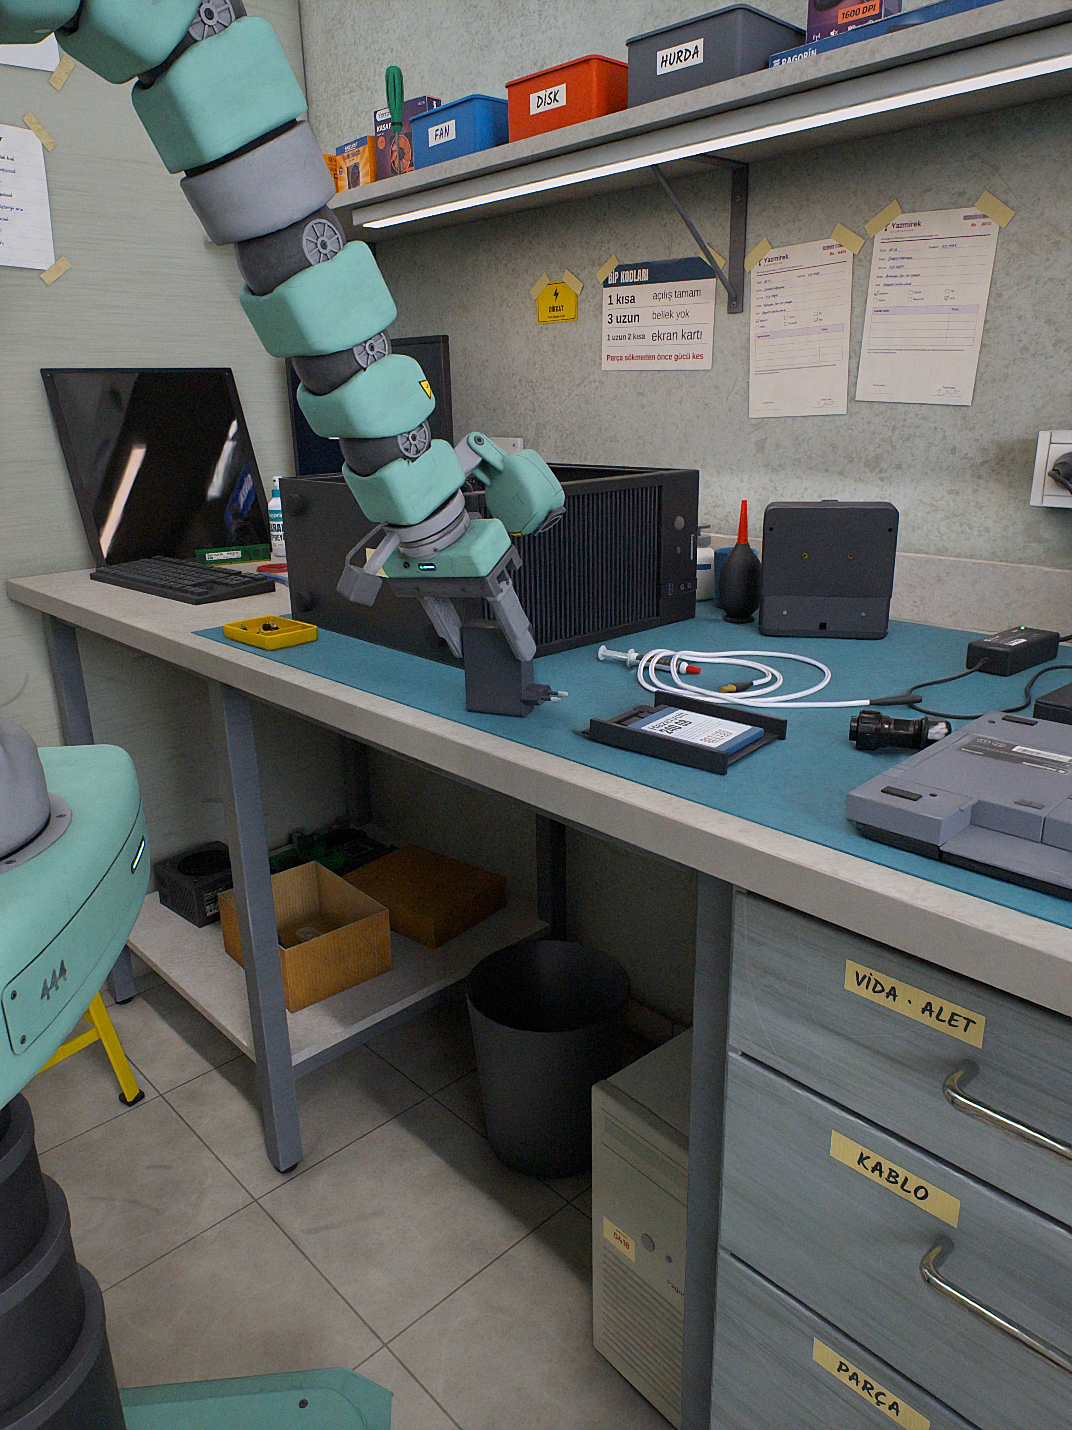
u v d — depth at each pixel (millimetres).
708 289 1381
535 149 1212
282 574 1698
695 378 1432
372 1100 1689
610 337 1525
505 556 814
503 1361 1228
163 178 1784
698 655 1080
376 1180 1516
